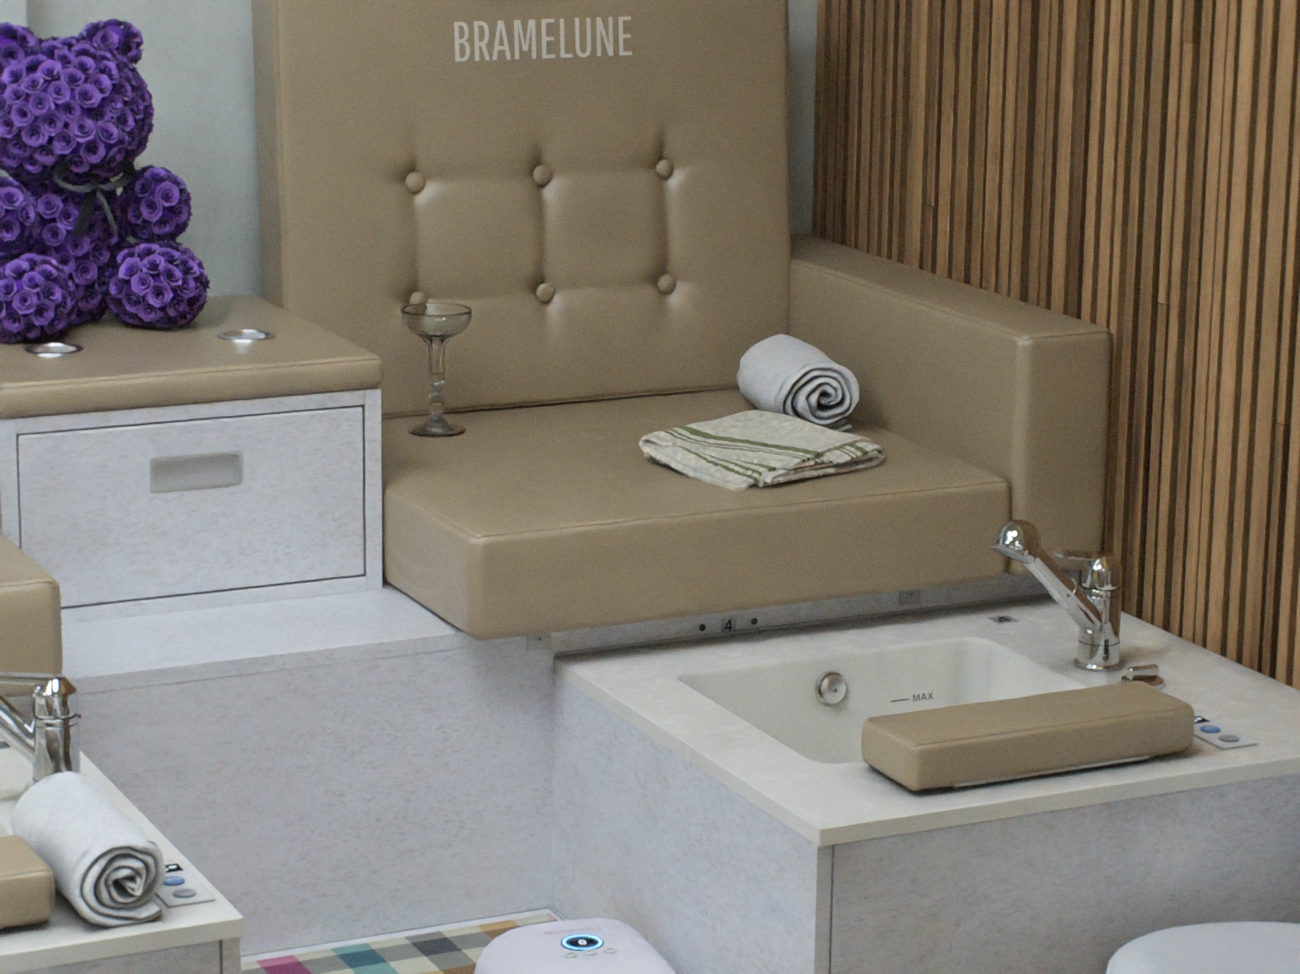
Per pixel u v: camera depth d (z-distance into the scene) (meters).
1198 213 3.866
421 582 3.861
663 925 3.641
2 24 3.938
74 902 2.976
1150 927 3.499
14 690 3.510
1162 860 3.486
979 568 4.015
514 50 4.268
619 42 4.332
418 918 3.852
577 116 4.322
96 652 3.695
